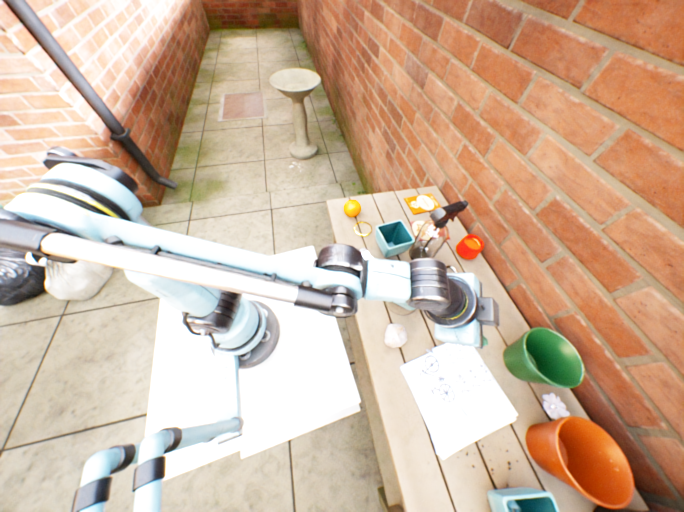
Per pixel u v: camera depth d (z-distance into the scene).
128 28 1.797
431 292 0.235
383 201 0.871
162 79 2.193
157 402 0.508
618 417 0.476
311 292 0.192
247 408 0.507
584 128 0.450
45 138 1.299
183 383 0.529
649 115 0.367
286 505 0.938
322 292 0.197
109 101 1.469
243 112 2.638
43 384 1.141
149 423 0.488
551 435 0.420
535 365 0.568
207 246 0.213
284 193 1.937
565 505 0.437
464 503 0.434
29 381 1.146
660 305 0.389
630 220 0.408
